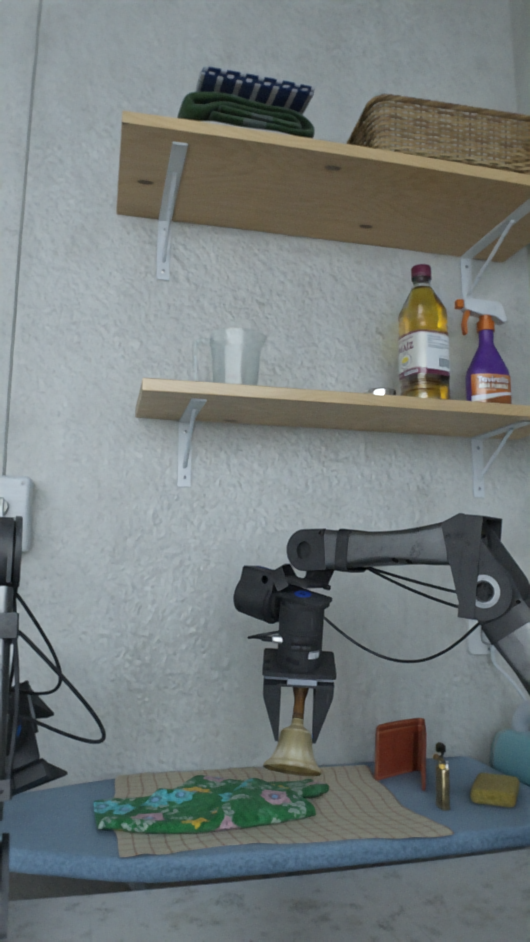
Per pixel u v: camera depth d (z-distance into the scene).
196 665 1.185
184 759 1.160
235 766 1.177
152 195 1.191
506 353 1.411
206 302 1.277
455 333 1.390
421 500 1.323
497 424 1.238
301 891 0.755
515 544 1.357
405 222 1.275
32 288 1.207
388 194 1.179
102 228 1.251
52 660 1.133
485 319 1.280
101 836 0.855
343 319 1.337
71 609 1.151
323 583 0.970
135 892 0.747
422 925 0.680
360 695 1.244
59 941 0.641
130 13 1.322
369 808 0.967
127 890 1.111
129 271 1.252
